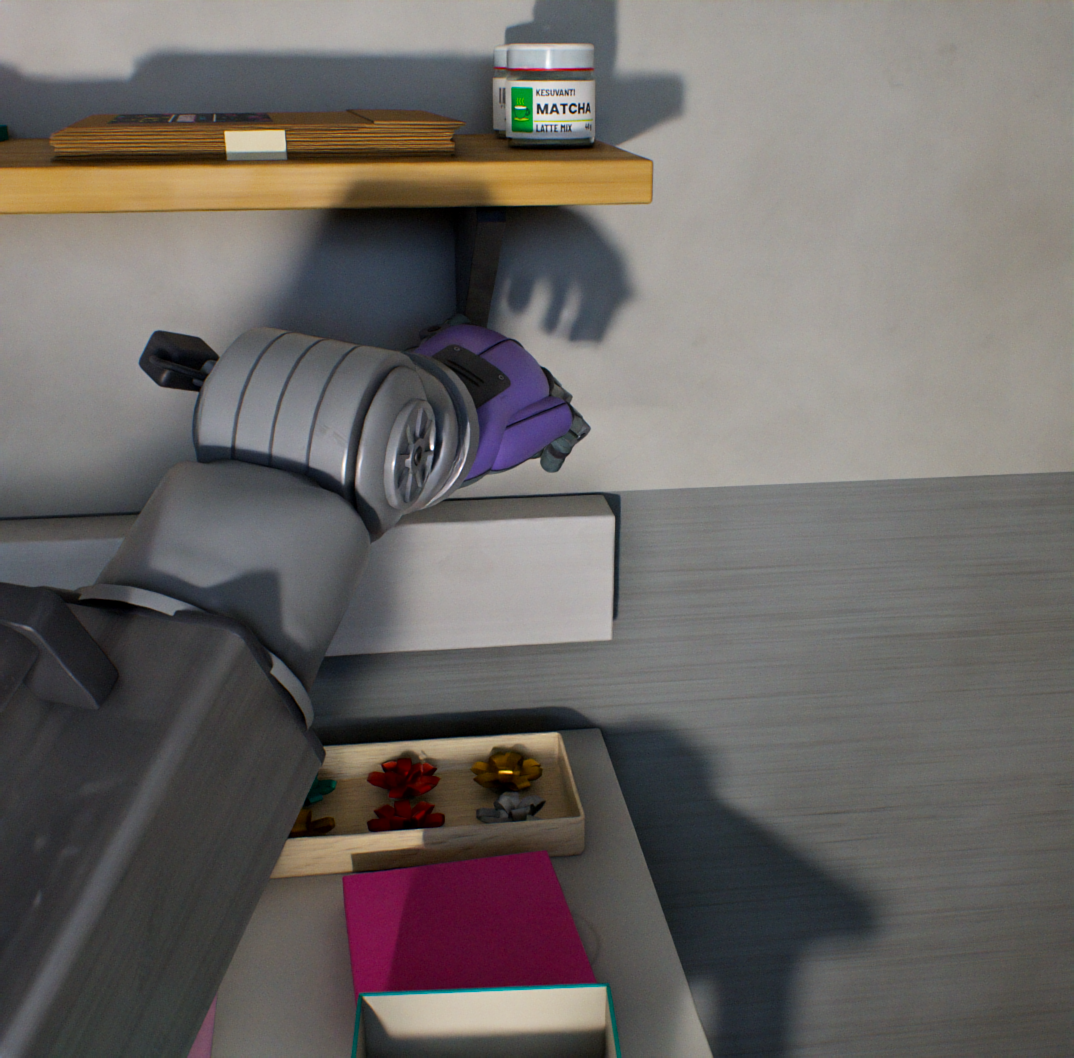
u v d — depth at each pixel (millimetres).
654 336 930
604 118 872
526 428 568
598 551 926
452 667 1005
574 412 618
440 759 962
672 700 1040
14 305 866
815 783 1087
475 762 950
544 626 942
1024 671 1073
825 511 997
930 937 1162
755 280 925
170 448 915
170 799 325
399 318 902
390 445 420
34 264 859
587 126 715
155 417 905
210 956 352
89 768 326
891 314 947
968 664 1064
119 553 383
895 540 1014
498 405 559
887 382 966
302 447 412
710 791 1076
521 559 921
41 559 876
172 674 341
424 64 845
